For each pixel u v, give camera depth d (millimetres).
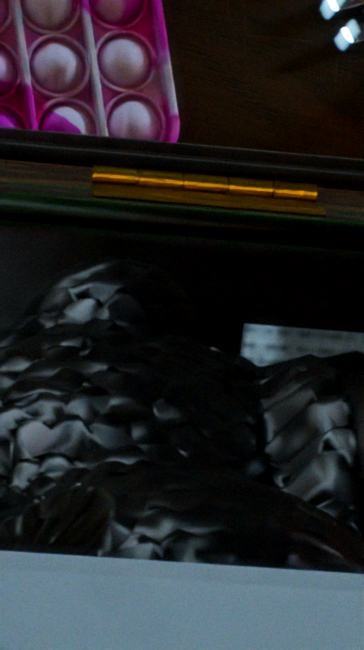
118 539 106
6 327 169
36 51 465
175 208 168
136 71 469
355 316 172
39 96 464
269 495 113
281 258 170
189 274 170
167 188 178
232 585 71
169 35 484
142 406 135
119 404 135
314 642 65
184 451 132
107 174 177
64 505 116
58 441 132
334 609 69
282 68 492
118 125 466
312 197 180
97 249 168
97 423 133
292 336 171
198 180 178
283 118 490
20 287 169
